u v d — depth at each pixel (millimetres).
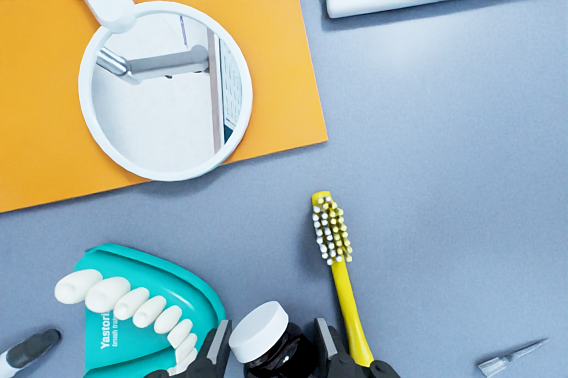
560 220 167
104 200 175
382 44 162
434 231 170
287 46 158
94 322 169
